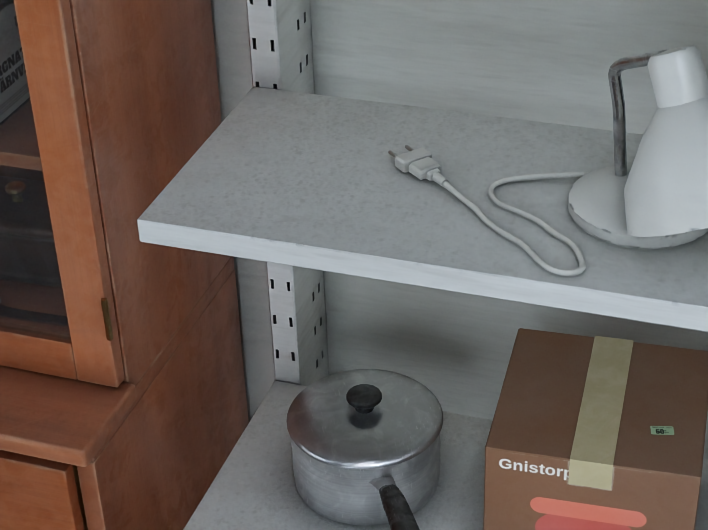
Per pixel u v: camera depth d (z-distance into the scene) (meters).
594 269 1.219
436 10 1.530
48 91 1.348
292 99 1.505
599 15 1.475
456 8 1.522
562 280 1.207
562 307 1.213
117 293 1.487
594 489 1.363
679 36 1.459
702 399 1.419
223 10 1.614
